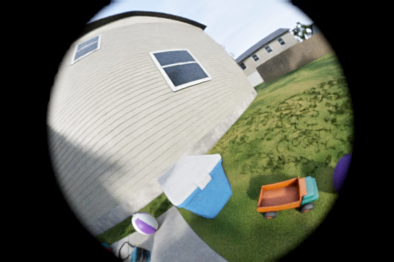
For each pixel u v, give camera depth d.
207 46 3.178
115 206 0.684
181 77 1.962
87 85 0.736
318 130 0.373
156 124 1.503
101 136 0.917
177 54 2.086
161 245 0.271
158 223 0.577
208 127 2.068
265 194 0.372
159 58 1.759
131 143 1.212
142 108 1.423
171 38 2.209
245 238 0.210
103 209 0.492
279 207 0.212
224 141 1.820
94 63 0.776
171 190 0.493
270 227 0.189
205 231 0.384
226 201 0.586
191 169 0.638
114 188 0.821
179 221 0.563
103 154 0.882
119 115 1.171
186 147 1.697
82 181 0.424
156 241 0.315
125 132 1.189
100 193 0.608
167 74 1.786
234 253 0.132
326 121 0.301
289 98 1.333
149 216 0.528
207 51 3.009
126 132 1.199
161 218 0.656
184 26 2.962
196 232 0.395
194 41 2.810
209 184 0.511
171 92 1.794
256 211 0.361
